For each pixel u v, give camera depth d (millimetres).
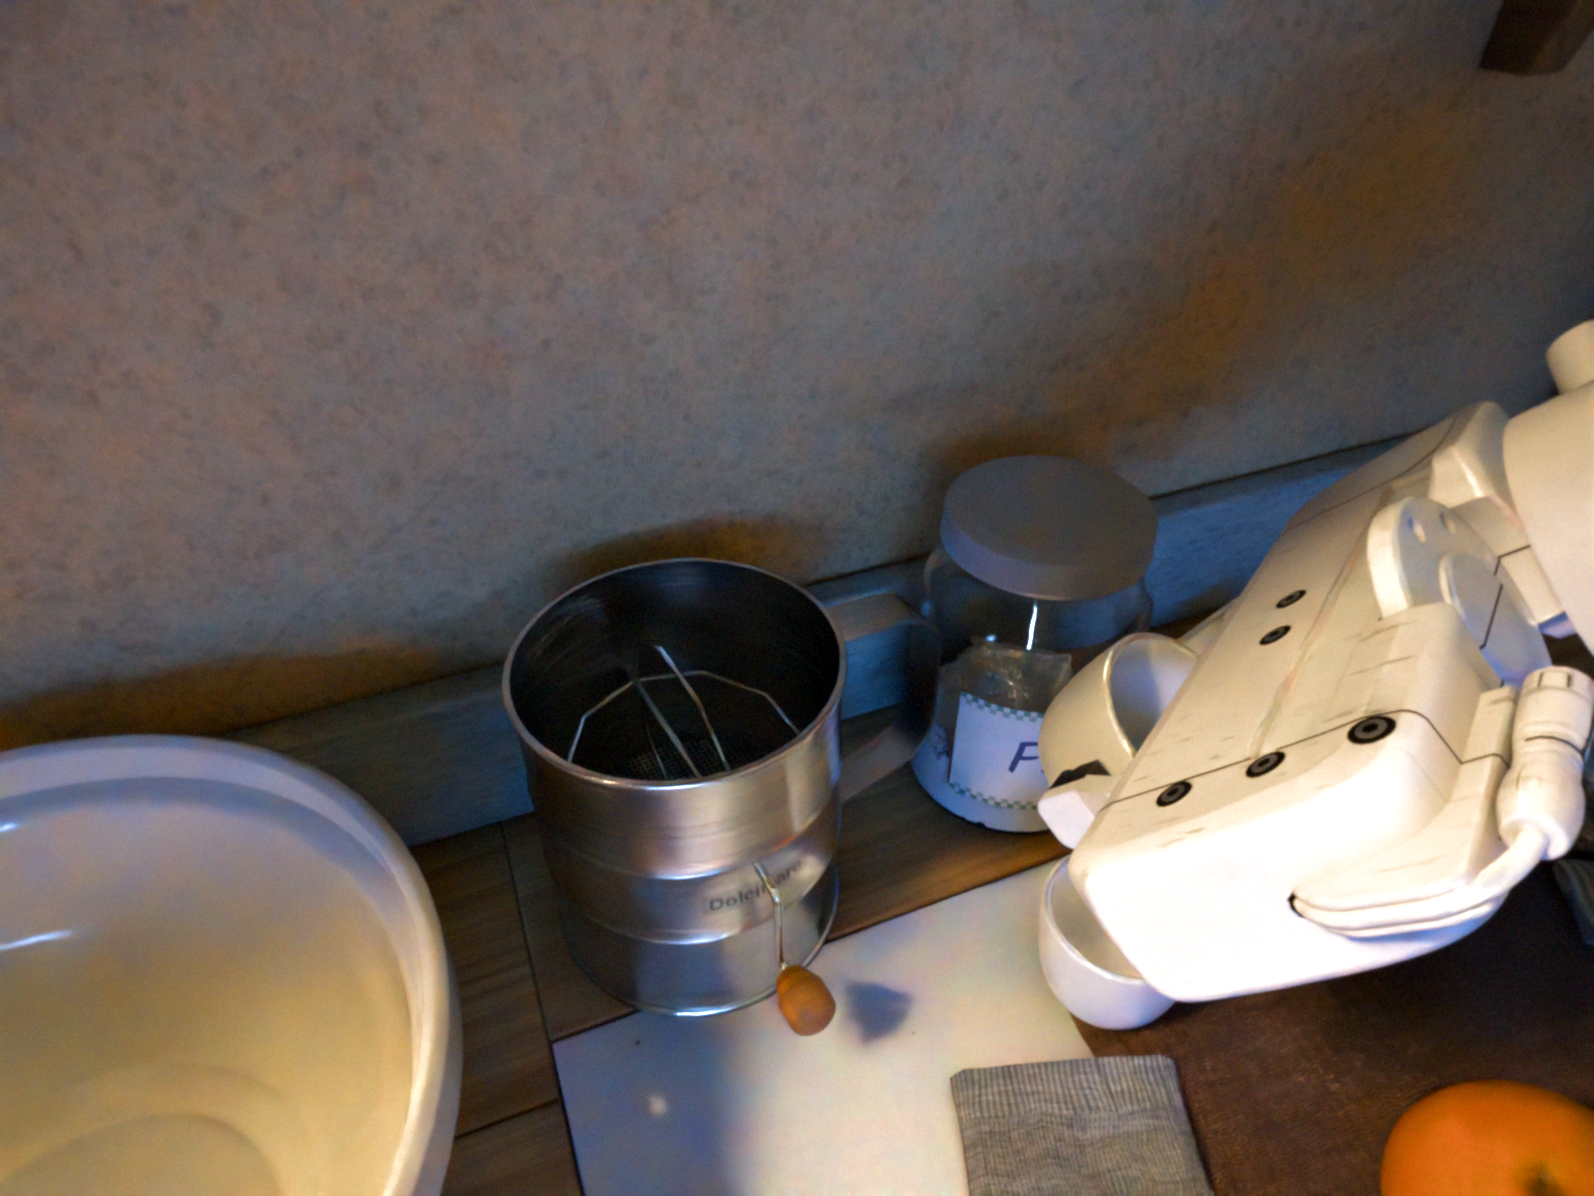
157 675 356
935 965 378
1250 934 188
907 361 400
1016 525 365
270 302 301
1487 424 263
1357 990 366
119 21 252
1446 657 194
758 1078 344
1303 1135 326
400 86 283
